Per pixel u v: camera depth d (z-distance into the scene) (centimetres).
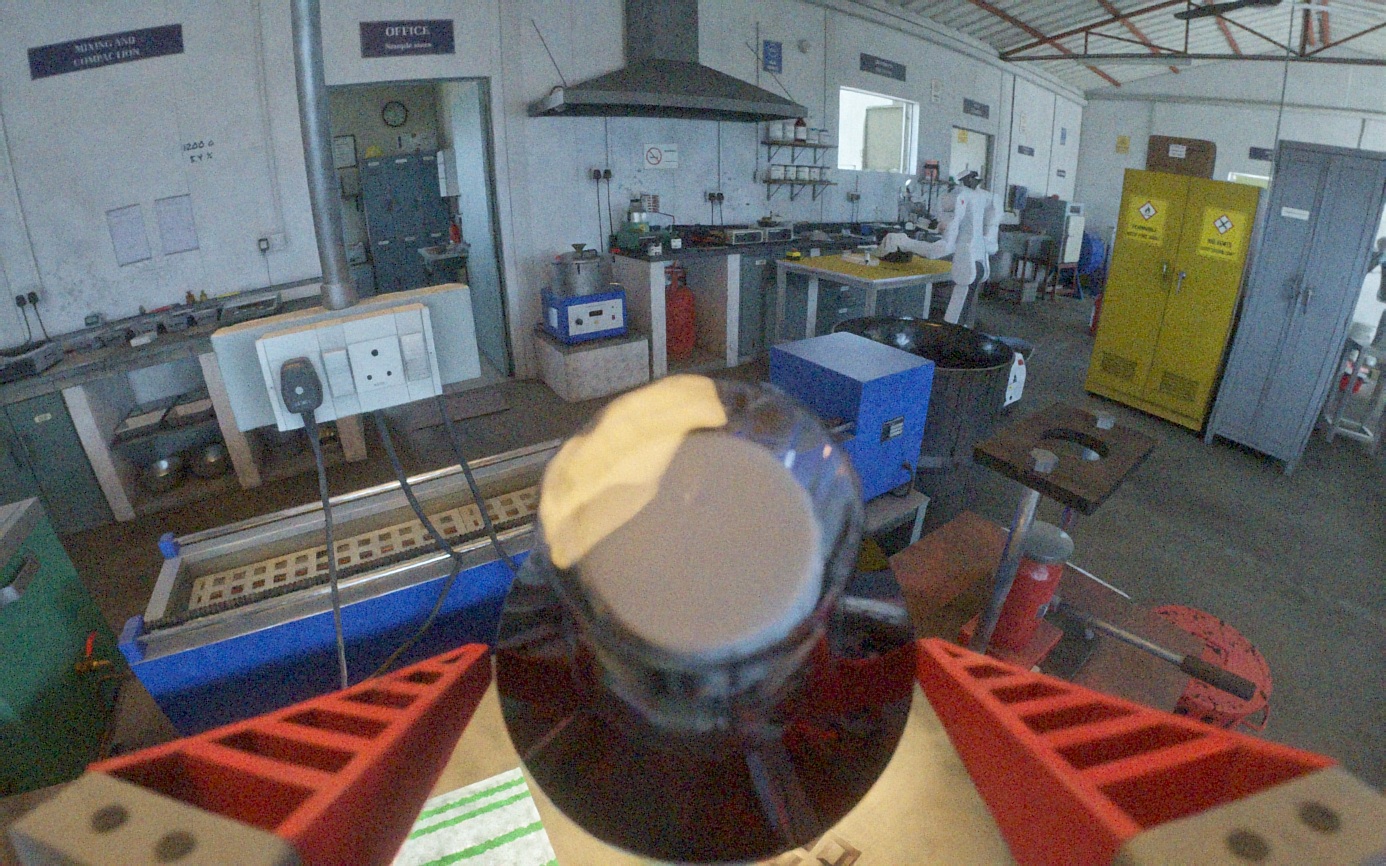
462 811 46.0
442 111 527.2
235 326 45.4
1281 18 349.0
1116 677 74.2
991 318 550.3
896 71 460.5
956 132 872.2
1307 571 161.9
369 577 72.8
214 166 240.6
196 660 60.9
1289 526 190.9
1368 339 401.4
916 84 479.8
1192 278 263.0
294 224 276.1
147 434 221.0
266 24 226.1
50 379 179.1
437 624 80.1
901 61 459.9
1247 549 181.5
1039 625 77.1
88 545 198.7
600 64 332.5
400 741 6.9
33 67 167.7
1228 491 224.4
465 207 405.6
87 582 175.4
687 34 318.4
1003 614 77.3
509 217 342.7
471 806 46.6
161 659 57.9
